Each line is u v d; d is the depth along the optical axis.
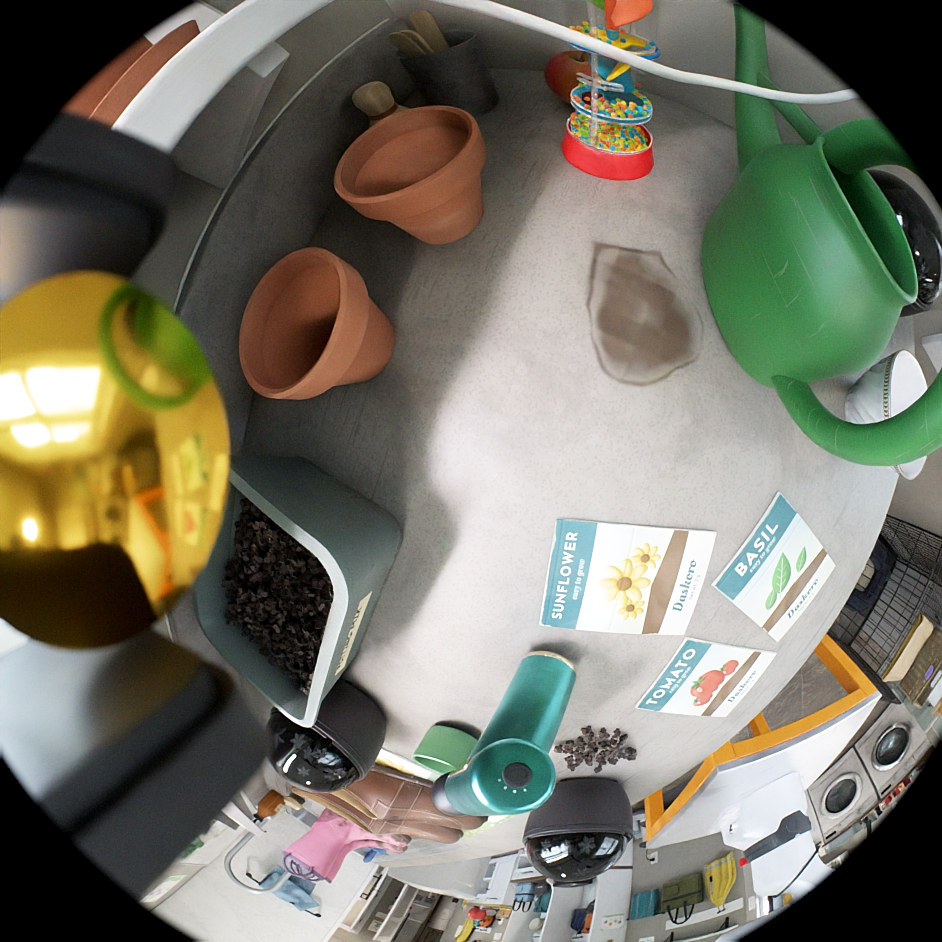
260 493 0.145
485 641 0.225
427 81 0.114
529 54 0.112
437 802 0.162
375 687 0.270
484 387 0.199
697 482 0.168
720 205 0.104
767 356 0.114
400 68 0.127
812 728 0.148
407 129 0.119
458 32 0.071
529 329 0.186
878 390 0.071
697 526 0.171
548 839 0.149
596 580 0.193
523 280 0.181
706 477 0.166
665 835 0.214
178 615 0.234
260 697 0.367
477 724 0.243
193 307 0.157
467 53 0.084
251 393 0.254
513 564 0.210
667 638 0.185
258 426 0.262
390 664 0.257
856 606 0.593
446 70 0.100
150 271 0.116
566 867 0.112
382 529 0.198
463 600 0.225
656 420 0.172
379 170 0.142
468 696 0.239
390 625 0.249
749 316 0.110
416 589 0.235
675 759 0.190
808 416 0.093
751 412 0.150
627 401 0.176
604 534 0.188
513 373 0.193
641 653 0.192
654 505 0.179
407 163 0.147
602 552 0.189
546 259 0.175
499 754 0.116
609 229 0.158
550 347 0.184
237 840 0.406
